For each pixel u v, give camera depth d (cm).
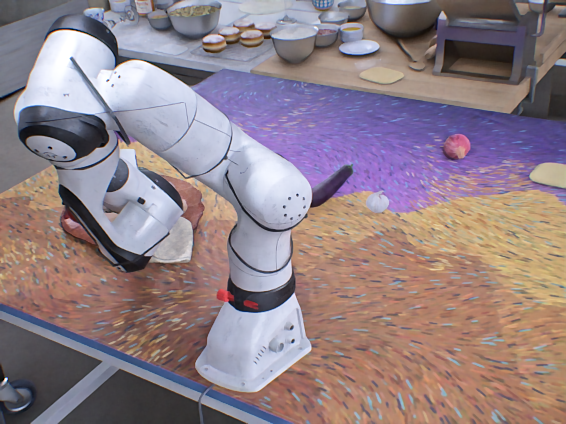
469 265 164.3
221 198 196.6
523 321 148.0
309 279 164.3
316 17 319.2
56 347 297.8
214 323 142.4
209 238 180.9
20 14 515.6
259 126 231.6
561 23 288.0
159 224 147.5
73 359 291.1
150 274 170.3
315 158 211.3
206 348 146.5
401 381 136.7
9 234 189.1
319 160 210.2
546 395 131.9
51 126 108.6
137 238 146.0
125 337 152.6
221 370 140.2
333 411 131.9
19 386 264.6
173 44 303.6
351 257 170.0
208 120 118.0
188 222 181.8
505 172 196.7
